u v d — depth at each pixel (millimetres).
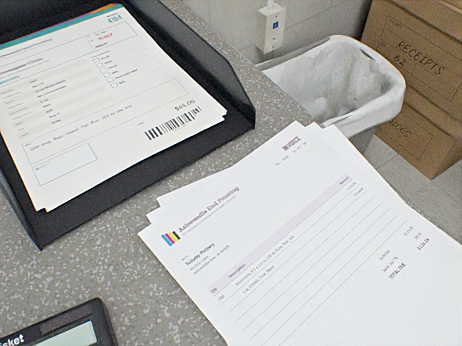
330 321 346
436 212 1253
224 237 394
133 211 417
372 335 339
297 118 489
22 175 434
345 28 1315
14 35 586
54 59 546
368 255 380
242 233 397
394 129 1354
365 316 348
